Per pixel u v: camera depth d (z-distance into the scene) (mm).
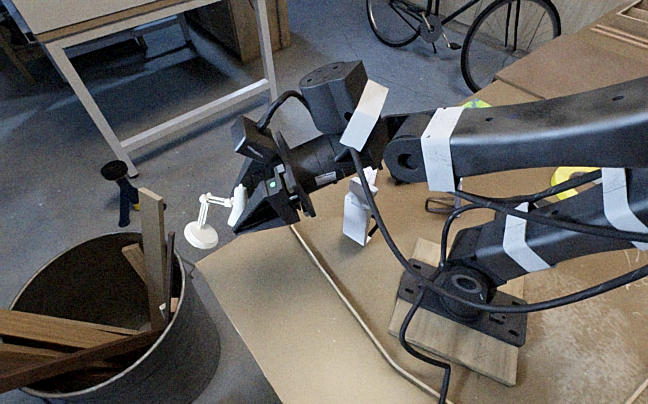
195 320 1041
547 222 305
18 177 1984
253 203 403
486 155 306
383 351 496
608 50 1063
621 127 238
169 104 2435
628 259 603
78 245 1031
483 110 329
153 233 999
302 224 657
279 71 2709
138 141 1855
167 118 2331
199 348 1102
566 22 2397
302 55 2870
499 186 716
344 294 565
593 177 328
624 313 541
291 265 601
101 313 1214
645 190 274
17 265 1614
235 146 359
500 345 497
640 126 231
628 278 276
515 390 474
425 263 572
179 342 949
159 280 1102
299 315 543
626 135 239
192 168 2020
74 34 1400
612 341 514
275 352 508
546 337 519
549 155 277
